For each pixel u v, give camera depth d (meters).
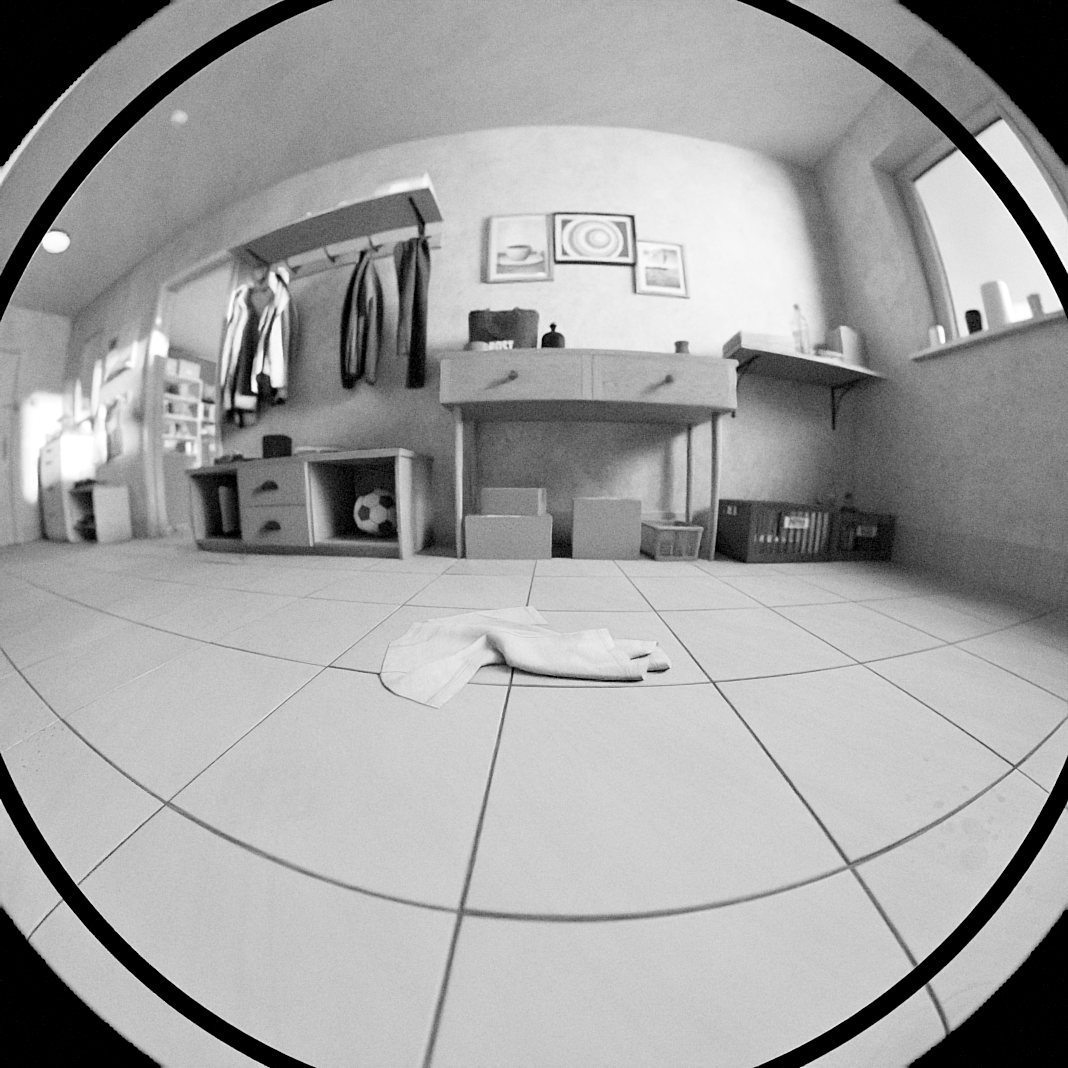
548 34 0.637
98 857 0.083
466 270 1.417
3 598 0.380
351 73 0.717
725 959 0.107
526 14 0.523
